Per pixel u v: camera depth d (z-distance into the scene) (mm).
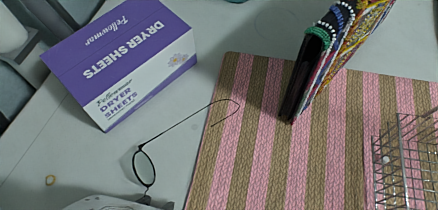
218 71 484
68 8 626
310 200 385
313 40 304
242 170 405
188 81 476
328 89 459
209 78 478
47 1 508
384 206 348
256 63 484
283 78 470
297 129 430
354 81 464
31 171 415
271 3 548
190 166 413
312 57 351
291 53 497
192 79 478
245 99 454
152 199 394
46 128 444
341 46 349
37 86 550
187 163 415
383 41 504
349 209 380
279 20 530
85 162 419
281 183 396
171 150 424
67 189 403
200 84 473
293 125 433
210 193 392
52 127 445
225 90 462
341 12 289
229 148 419
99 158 421
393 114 438
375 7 363
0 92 541
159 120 446
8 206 395
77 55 404
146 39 414
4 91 548
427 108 441
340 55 374
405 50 495
